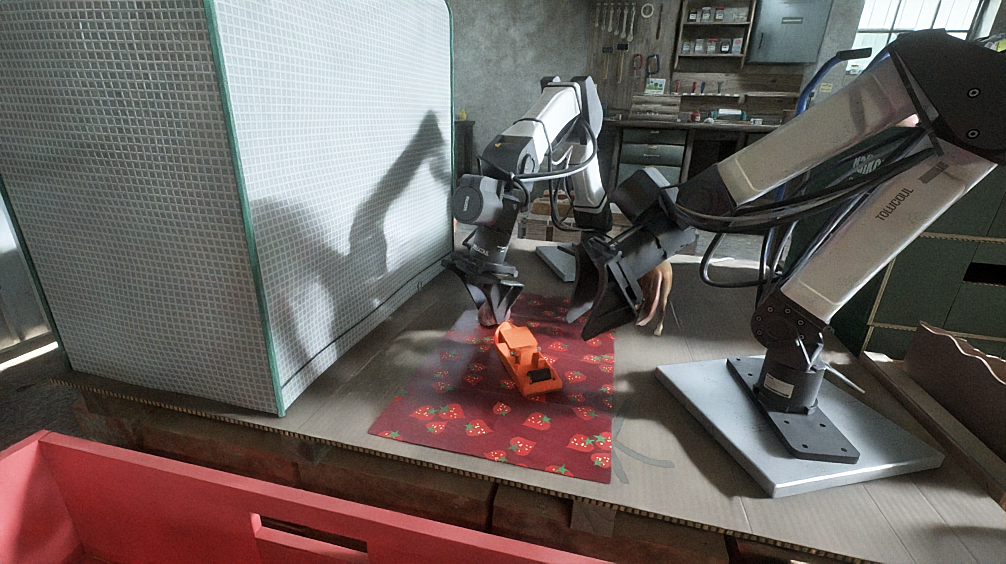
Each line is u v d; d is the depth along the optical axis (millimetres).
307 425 524
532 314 827
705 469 479
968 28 3548
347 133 621
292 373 557
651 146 3672
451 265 718
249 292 482
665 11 3846
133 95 428
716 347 735
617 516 482
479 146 4679
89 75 429
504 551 328
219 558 417
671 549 451
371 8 630
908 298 715
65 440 418
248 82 437
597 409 568
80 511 445
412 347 702
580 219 1048
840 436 495
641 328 791
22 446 409
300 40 499
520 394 593
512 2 4142
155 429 598
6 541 404
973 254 673
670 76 4032
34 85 453
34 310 1692
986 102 356
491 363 664
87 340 578
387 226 768
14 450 405
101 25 409
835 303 474
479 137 4647
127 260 508
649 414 564
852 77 3710
